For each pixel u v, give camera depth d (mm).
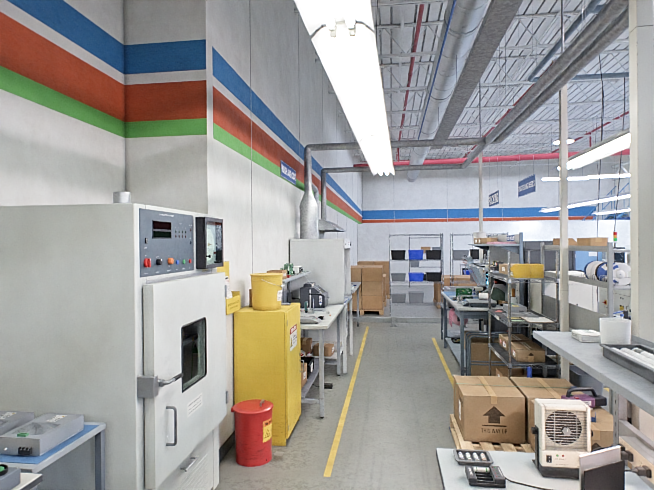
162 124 3474
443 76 6506
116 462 2115
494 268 5634
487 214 21313
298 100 6881
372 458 3647
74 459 2144
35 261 2166
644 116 1586
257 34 4766
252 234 4525
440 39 5675
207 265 2770
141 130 3497
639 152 1589
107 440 2121
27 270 2172
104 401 2122
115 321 2112
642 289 1590
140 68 3496
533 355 4345
